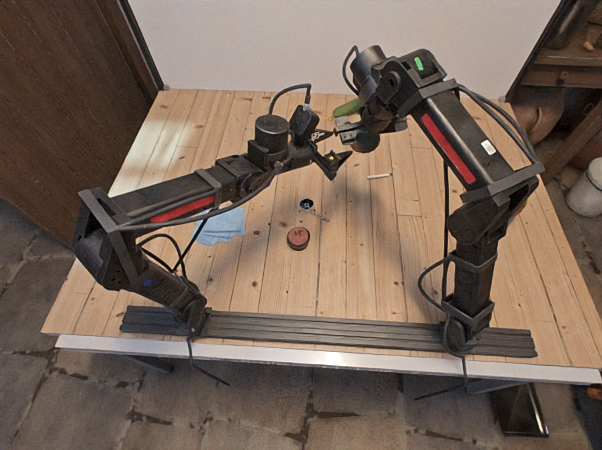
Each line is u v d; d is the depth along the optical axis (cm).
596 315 81.5
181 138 116.6
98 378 145.1
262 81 127.0
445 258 59.0
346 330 77.0
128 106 211.1
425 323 77.7
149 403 139.6
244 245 92.9
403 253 91.2
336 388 142.2
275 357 77.0
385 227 95.9
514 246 92.2
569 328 79.9
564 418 135.6
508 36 107.3
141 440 132.7
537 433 132.5
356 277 87.4
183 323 70.3
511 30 105.6
